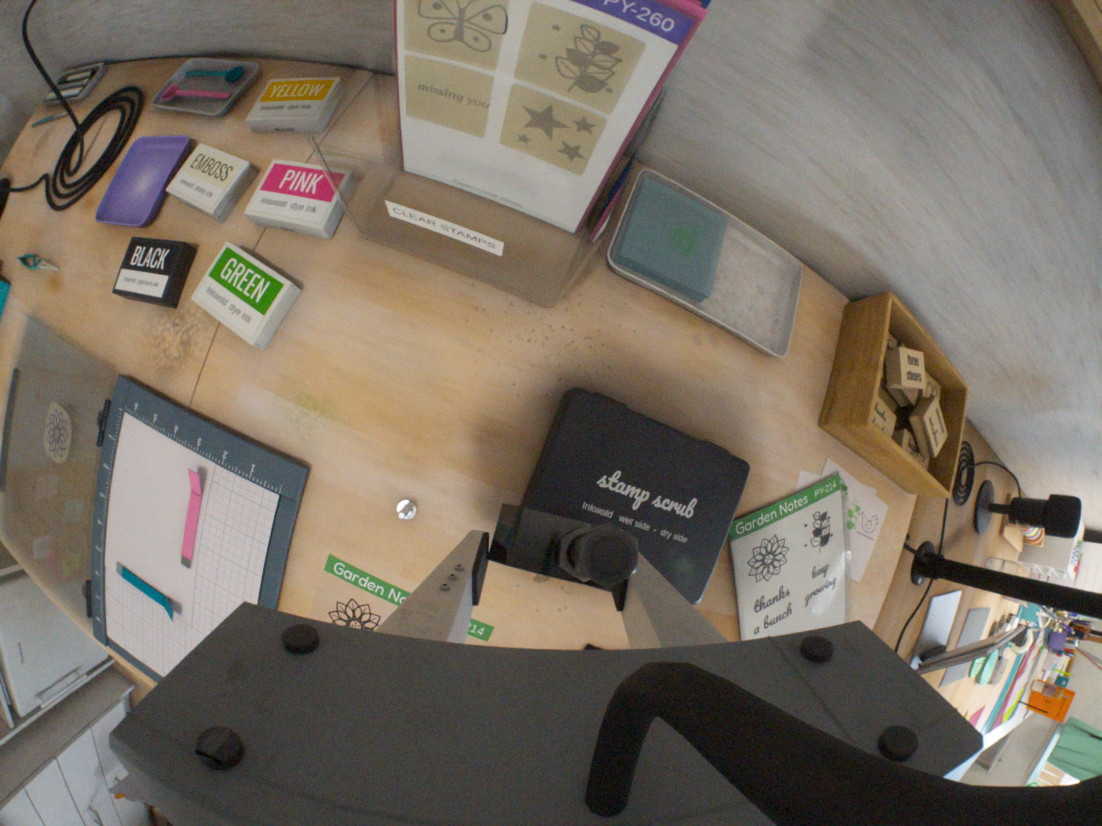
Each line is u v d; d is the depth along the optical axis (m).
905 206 0.210
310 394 0.254
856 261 0.300
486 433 0.276
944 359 0.303
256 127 0.234
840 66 0.142
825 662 0.052
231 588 0.229
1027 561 0.451
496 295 0.279
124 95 0.197
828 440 0.332
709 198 0.323
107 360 0.215
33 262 0.172
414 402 0.268
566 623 0.284
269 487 0.237
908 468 0.297
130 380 0.214
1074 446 0.268
